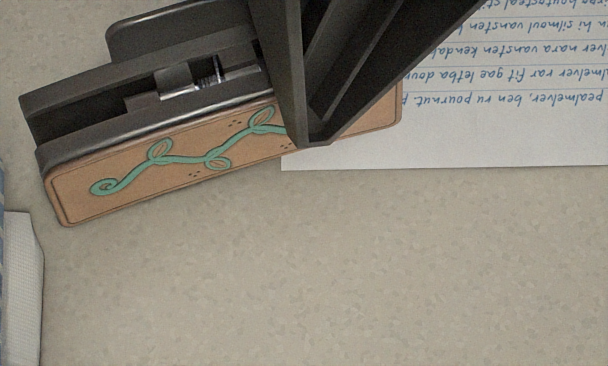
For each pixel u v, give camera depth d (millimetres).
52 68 467
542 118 454
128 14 474
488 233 441
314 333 430
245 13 425
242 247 441
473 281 435
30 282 420
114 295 436
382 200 446
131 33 418
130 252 442
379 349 428
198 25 423
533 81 459
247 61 425
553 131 452
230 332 431
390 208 445
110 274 439
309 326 431
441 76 461
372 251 440
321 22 382
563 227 441
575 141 451
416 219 443
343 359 427
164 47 426
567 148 450
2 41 471
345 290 435
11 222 421
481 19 469
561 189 446
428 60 463
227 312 433
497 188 447
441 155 450
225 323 432
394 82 410
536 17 468
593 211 443
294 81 383
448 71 462
